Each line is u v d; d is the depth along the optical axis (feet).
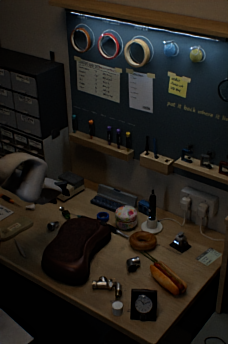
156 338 4.983
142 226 6.455
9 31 7.082
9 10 6.896
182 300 5.411
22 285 7.295
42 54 6.894
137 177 6.859
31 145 7.144
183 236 6.069
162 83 5.845
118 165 6.976
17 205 6.923
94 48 6.220
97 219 6.245
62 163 7.372
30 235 6.366
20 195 5.083
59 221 6.610
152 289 5.552
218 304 5.694
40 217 6.687
